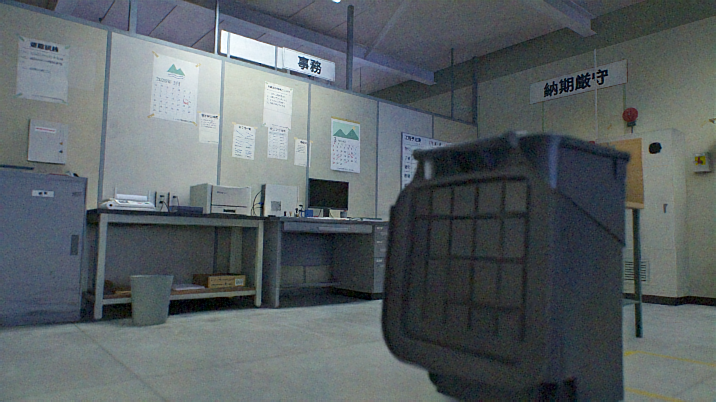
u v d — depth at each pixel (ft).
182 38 20.002
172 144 12.690
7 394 5.296
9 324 9.156
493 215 4.782
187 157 12.926
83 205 10.024
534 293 4.301
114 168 11.772
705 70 14.691
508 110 19.999
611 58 16.890
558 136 4.720
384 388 5.763
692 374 6.648
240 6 17.004
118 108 11.896
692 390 5.916
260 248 12.132
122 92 11.972
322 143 15.773
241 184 13.882
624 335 9.381
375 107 17.338
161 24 18.710
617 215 5.525
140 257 12.052
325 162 15.813
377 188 17.201
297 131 15.181
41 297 9.484
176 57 12.868
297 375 6.237
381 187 17.334
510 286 4.562
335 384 5.884
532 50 19.313
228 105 13.746
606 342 5.290
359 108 16.856
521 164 4.611
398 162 17.938
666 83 15.497
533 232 4.401
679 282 14.080
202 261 13.048
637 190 9.449
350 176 16.452
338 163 16.116
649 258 14.521
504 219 4.763
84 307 11.005
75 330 8.855
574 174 4.944
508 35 19.109
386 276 5.782
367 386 5.829
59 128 10.881
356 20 18.049
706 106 14.612
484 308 4.772
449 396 5.513
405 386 5.857
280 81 14.876
